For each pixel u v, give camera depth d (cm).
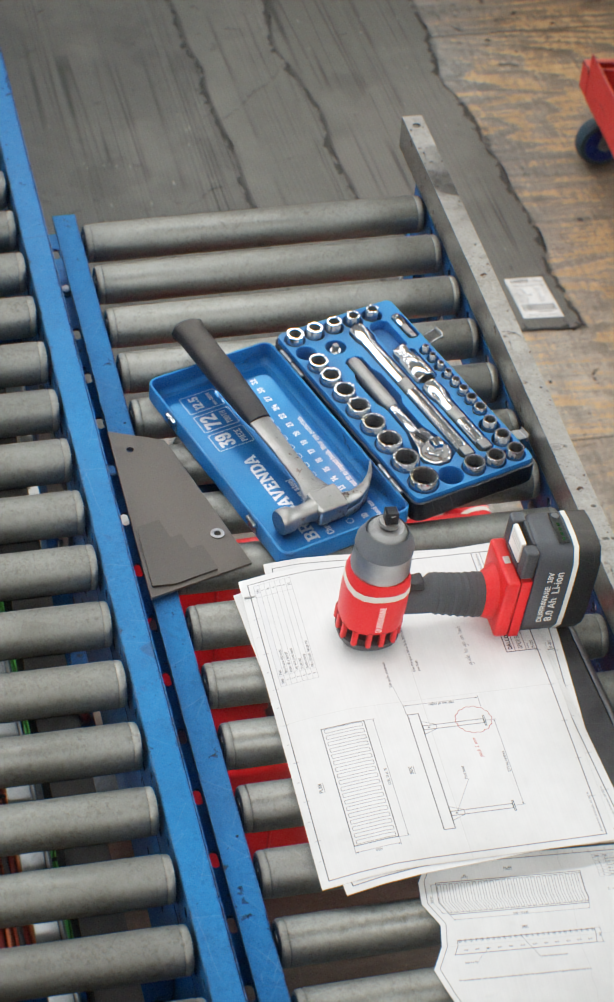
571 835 246.1
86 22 491.9
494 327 301.2
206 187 454.1
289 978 330.8
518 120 477.6
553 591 260.3
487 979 235.9
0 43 485.0
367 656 261.9
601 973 237.1
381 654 262.2
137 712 251.7
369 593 255.3
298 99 476.9
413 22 499.8
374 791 248.9
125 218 446.4
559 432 287.1
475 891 243.5
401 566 253.7
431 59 490.4
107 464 299.2
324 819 247.4
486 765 252.0
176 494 281.2
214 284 312.6
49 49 484.3
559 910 242.4
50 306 295.7
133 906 235.8
